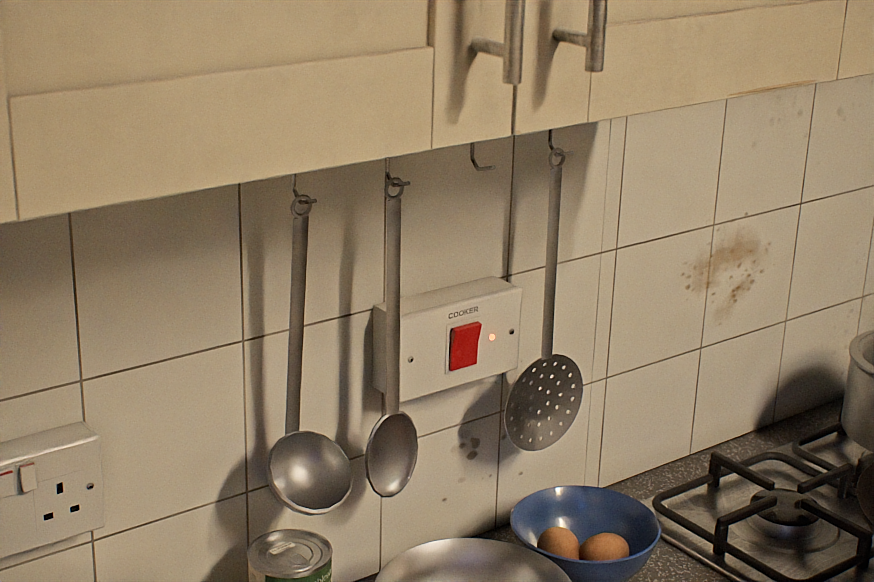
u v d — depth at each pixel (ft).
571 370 4.609
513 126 2.989
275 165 2.646
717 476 5.160
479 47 2.820
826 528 4.904
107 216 3.614
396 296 4.046
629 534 4.674
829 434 5.556
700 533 4.786
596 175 4.665
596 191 4.688
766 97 5.077
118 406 3.809
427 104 2.822
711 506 5.051
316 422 4.254
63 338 3.644
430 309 4.209
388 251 3.982
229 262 3.885
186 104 2.492
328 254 4.086
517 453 4.848
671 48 3.203
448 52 2.814
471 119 2.904
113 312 3.711
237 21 2.524
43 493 3.618
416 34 2.776
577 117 3.088
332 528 4.427
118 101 2.410
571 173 4.591
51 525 3.662
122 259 3.679
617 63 3.113
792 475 5.288
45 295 3.576
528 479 4.924
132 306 3.740
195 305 3.861
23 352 3.587
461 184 4.315
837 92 5.324
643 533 4.619
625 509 4.707
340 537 4.460
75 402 3.724
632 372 5.092
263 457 4.170
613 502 4.734
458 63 2.838
